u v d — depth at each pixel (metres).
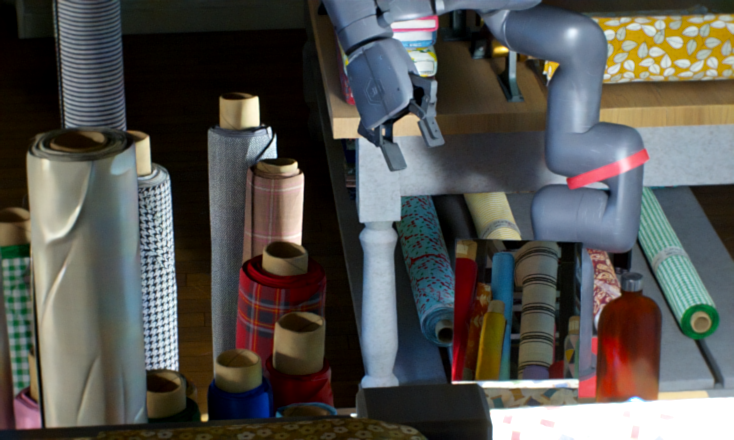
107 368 1.589
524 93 4.148
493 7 3.226
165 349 2.255
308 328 1.801
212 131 2.327
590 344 3.510
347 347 5.162
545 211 3.411
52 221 1.546
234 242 2.338
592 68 3.328
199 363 5.089
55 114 6.729
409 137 4.135
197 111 6.740
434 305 4.498
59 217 1.543
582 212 3.387
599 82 3.359
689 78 4.177
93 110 1.957
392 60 2.992
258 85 6.968
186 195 6.083
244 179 2.320
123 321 1.585
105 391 1.595
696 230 5.105
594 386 3.479
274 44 7.369
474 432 0.586
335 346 5.168
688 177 4.213
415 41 4.068
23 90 6.948
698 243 5.032
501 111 4.053
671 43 4.106
